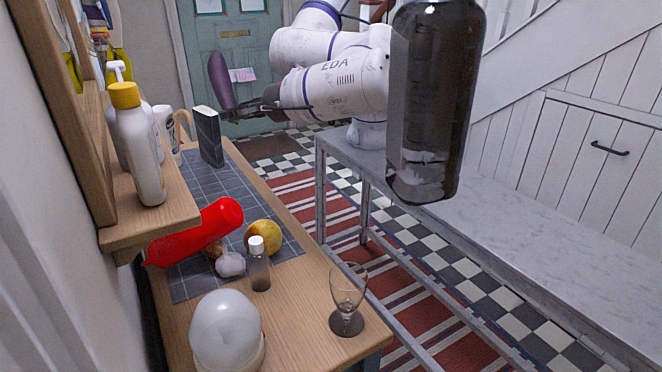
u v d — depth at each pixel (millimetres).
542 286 817
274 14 3055
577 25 1248
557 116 1387
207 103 3098
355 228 1989
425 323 1619
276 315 657
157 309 668
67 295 262
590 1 1197
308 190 2592
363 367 657
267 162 2982
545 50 1361
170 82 2873
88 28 1581
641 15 1093
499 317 1656
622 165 1240
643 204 1216
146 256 791
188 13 2726
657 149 1145
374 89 540
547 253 911
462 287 1813
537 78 1413
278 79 3334
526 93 1467
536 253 911
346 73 558
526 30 1403
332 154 1496
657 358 664
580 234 978
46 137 337
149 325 760
